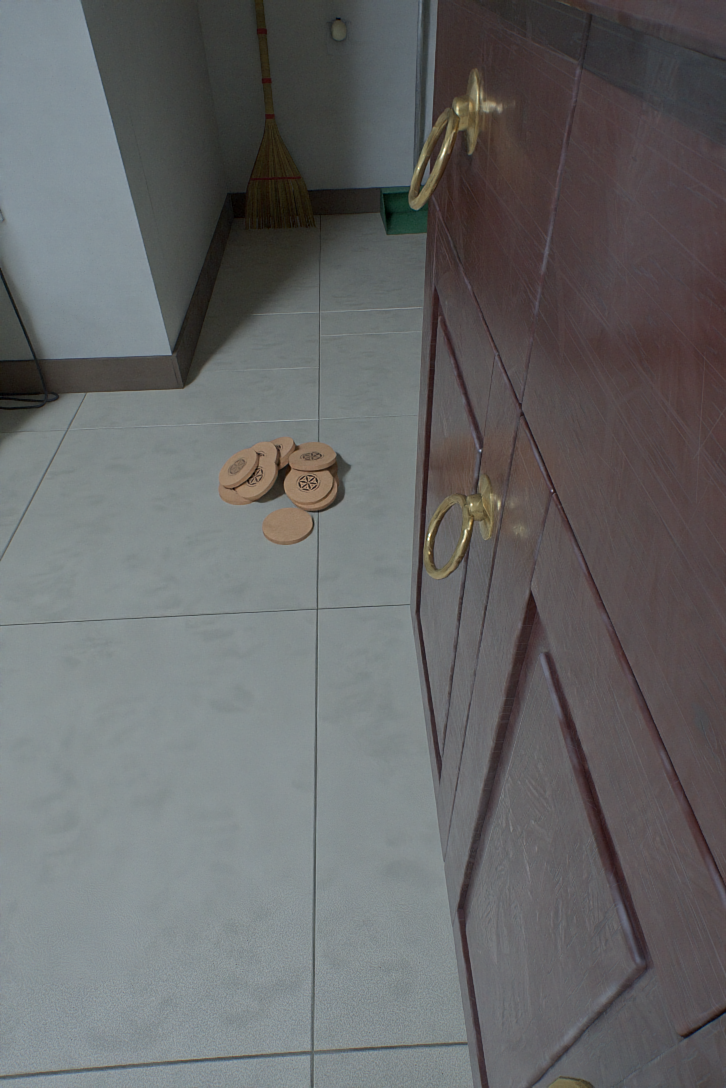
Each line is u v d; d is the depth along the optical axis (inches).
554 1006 12.59
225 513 51.51
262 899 30.95
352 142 98.17
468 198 16.31
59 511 52.20
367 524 50.12
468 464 18.47
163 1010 28.00
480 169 14.85
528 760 13.44
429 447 28.08
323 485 51.24
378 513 51.04
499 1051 18.46
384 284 83.81
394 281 84.43
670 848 7.20
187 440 59.12
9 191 53.50
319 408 62.68
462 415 19.06
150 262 58.35
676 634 6.76
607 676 8.69
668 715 7.03
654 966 8.42
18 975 29.13
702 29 4.88
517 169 11.87
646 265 7.07
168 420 61.63
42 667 41.09
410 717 37.75
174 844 32.91
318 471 52.05
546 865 12.54
